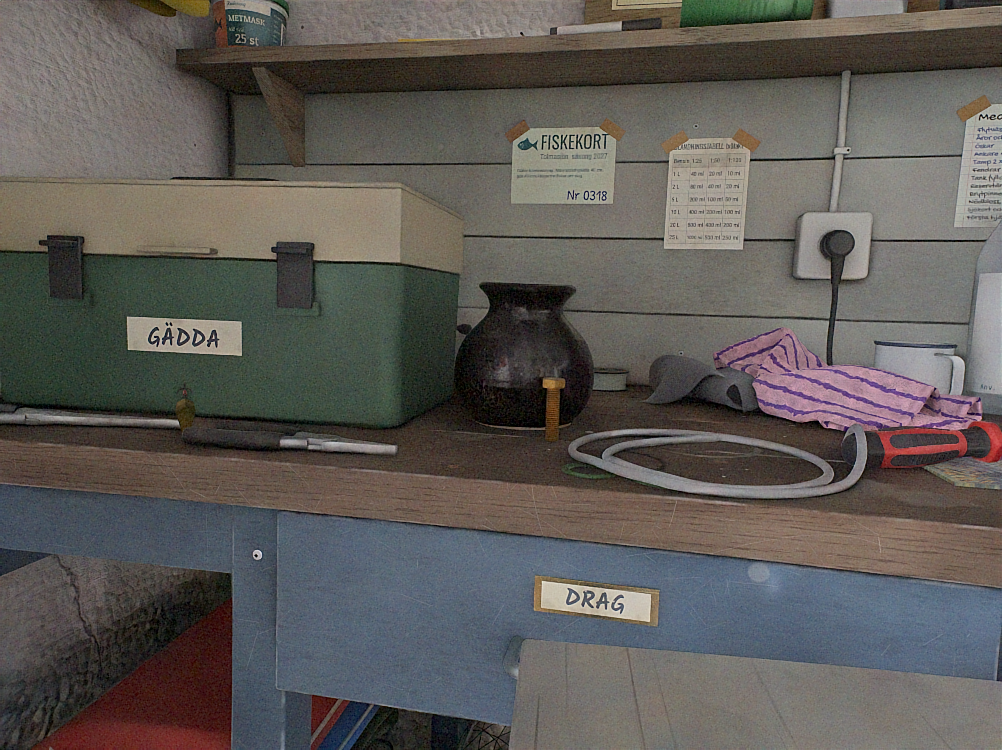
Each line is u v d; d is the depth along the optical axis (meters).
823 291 0.926
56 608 0.837
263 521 0.512
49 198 0.623
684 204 0.952
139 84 0.919
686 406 0.800
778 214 0.929
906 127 0.889
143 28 0.925
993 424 0.516
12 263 0.636
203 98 1.044
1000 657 0.421
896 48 0.813
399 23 1.037
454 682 0.473
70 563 0.852
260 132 1.073
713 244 0.949
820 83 0.904
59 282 0.622
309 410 0.604
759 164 0.928
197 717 0.706
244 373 0.610
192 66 0.957
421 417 0.665
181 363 0.619
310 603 0.490
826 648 0.419
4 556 0.687
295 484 0.470
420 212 0.619
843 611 0.415
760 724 0.244
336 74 0.961
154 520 0.537
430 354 0.682
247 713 0.530
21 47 0.758
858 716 0.251
